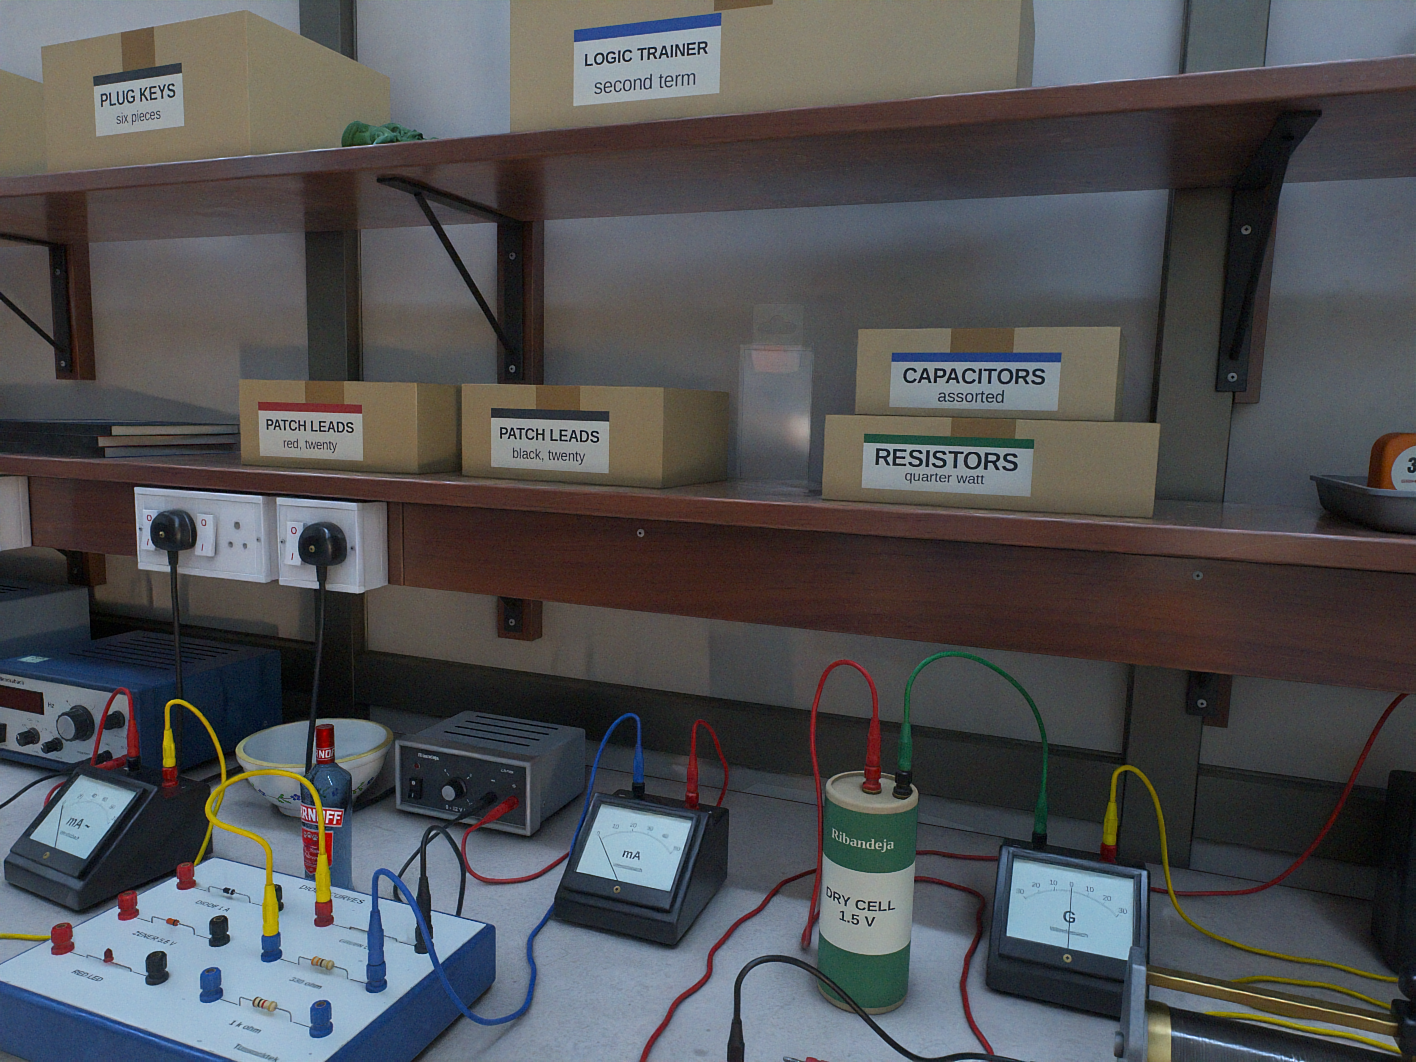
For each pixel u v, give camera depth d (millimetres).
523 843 938
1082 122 680
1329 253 854
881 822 665
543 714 1168
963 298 968
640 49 790
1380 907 789
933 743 1002
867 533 749
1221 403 874
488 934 688
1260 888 831
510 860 902
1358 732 886
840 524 755
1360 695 883
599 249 1103
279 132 975
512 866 891
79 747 1059
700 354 1073
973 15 703
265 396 1007
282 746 1050
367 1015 587
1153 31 883
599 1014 677
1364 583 674
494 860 901
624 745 1133
